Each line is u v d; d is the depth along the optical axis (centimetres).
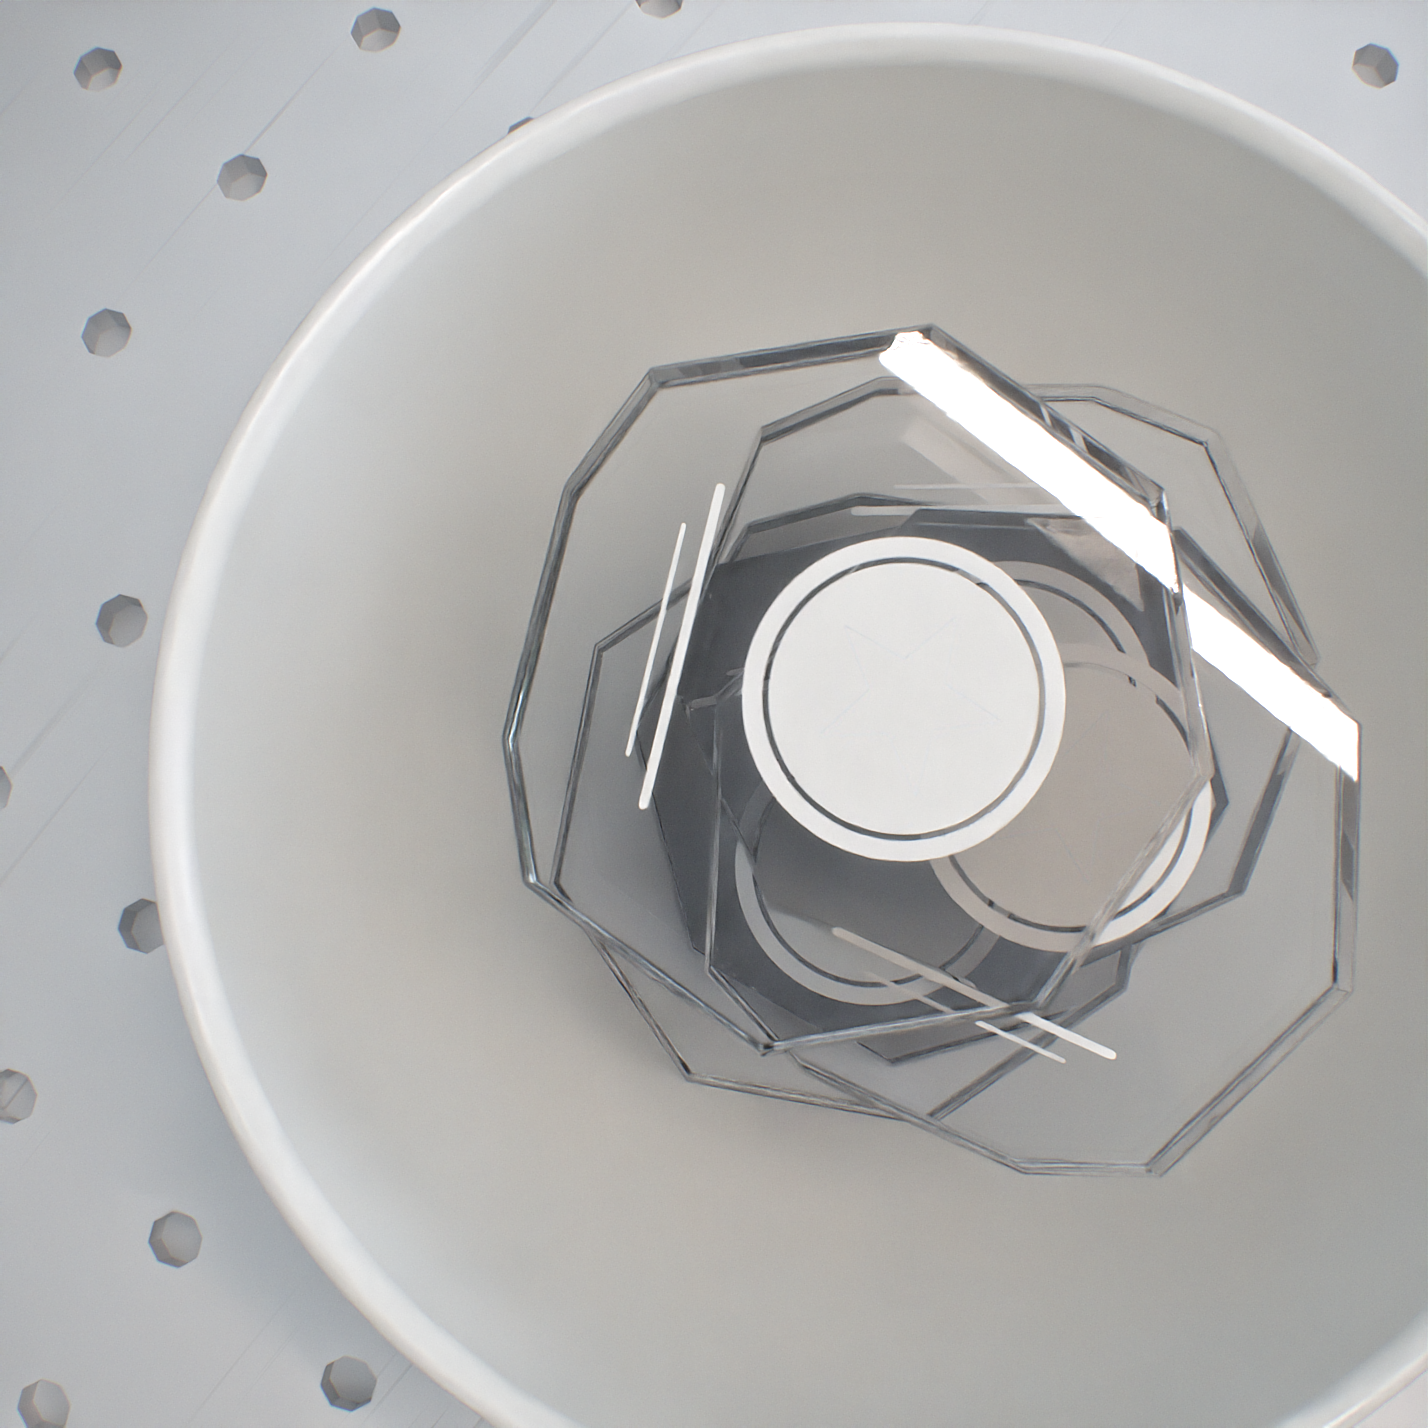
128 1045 47.2
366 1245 35.5
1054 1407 38.4
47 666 48.7
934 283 44.9
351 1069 39.6
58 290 50.3
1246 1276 40.1
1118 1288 41.5
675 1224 43.0
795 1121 46.0
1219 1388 37.1
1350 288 40.4
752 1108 46.0
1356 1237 38.9
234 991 36.5
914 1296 42.4
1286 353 42.8
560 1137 43.3
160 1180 46.7
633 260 42.7
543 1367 36.4
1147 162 40.6
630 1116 44.7
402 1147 39.5
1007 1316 41.6
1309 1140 42.0
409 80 51.3
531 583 46.1
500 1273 38.7
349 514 41.2
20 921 47.6
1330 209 39.1
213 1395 45.8
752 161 41.4
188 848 36.3
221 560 37.3
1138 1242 42.4
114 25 51.6
